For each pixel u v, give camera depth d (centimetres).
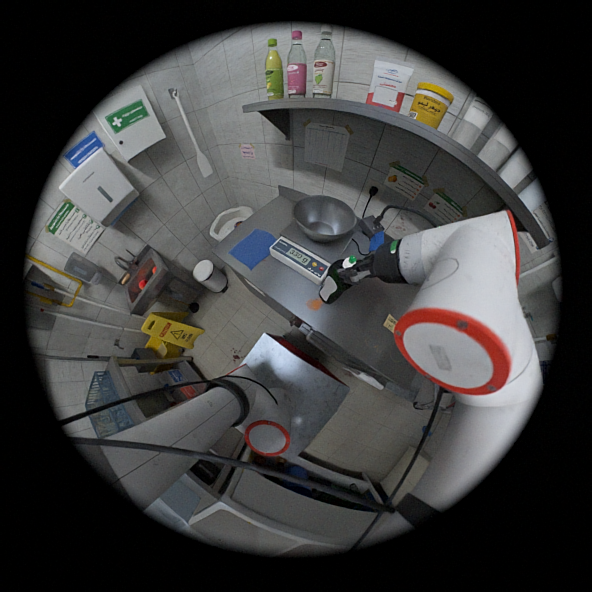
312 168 54.3
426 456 49.6
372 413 97.4
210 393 20.3
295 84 15.8
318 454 82.4
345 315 52.7
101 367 46.4
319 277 51.2
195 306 137.0
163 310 109.9
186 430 9.9
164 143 36.5
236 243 67.0
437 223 36.1
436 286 5.7
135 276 64.0
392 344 47.4
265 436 22.2
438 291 5.3
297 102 18.5
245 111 24.9
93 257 34.5
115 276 53.6
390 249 17.2
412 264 13.6
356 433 89.8
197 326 134.0
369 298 55.1
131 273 64.4
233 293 148.3
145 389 75.1
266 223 71.8
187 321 135.9
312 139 40.4
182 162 54.6
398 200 42.2
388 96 10.5
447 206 28.3
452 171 18.7
